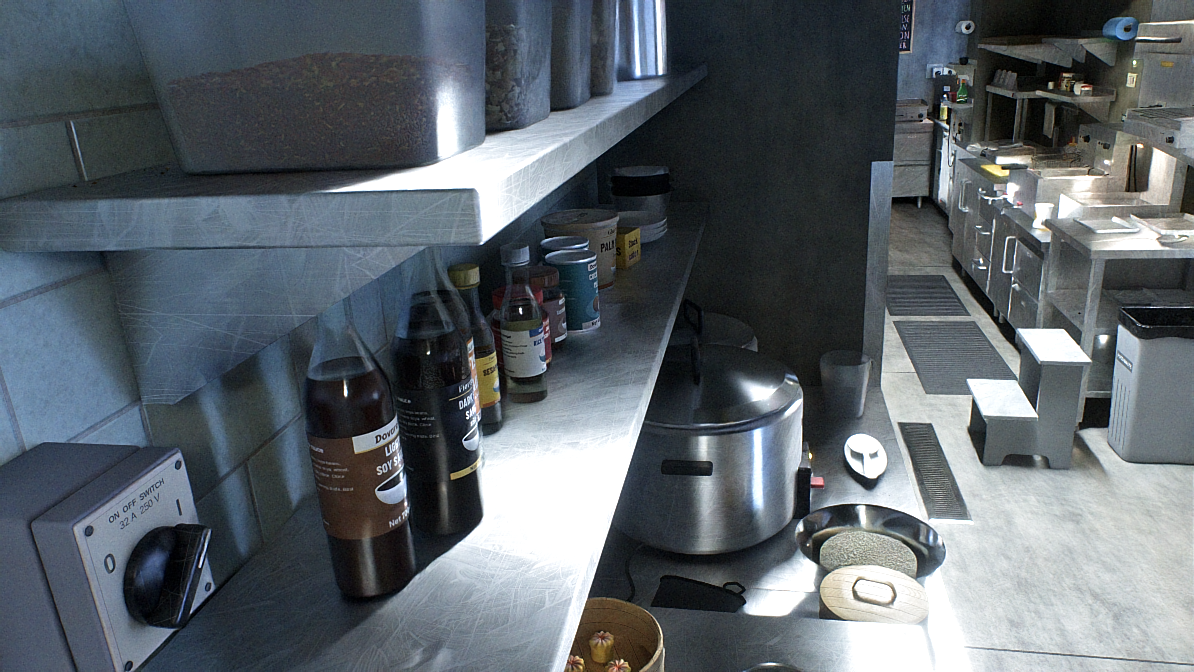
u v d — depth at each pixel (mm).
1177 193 4078
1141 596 2781
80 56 557
